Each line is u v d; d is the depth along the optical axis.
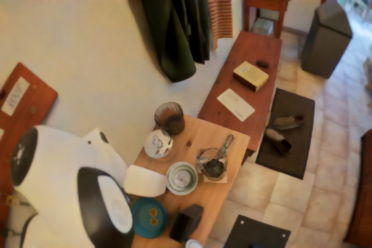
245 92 0.910
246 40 1.125
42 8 0.138
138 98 0.451
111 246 0.110
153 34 0.359
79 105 0.286
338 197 0.836
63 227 0.096
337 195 0.846
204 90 0.924
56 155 0.119
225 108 0.892
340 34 0.817
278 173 1.073
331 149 1.018
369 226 0.446
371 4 1.027
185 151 0.482
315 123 1.153
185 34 0.412
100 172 0.158
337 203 0.818
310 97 1.269
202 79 0.842
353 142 0.966
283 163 1.089
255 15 1.785
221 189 0.408
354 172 0.861
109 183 0.162
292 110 1.257
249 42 1.107
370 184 0.624
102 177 0.157
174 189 0.423
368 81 1.041
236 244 0.906
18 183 0.084
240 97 0.902
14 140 0.159
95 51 0.274
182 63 0.481
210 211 0.388
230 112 0.873
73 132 0.290
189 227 0.278
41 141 0.107
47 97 0.203
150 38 0.401
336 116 1.117
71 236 0.096
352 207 0.746
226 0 0.518
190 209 0.333
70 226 0.099
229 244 0.917
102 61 0.300
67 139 0.146
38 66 0.180
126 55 0.353
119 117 0.407
